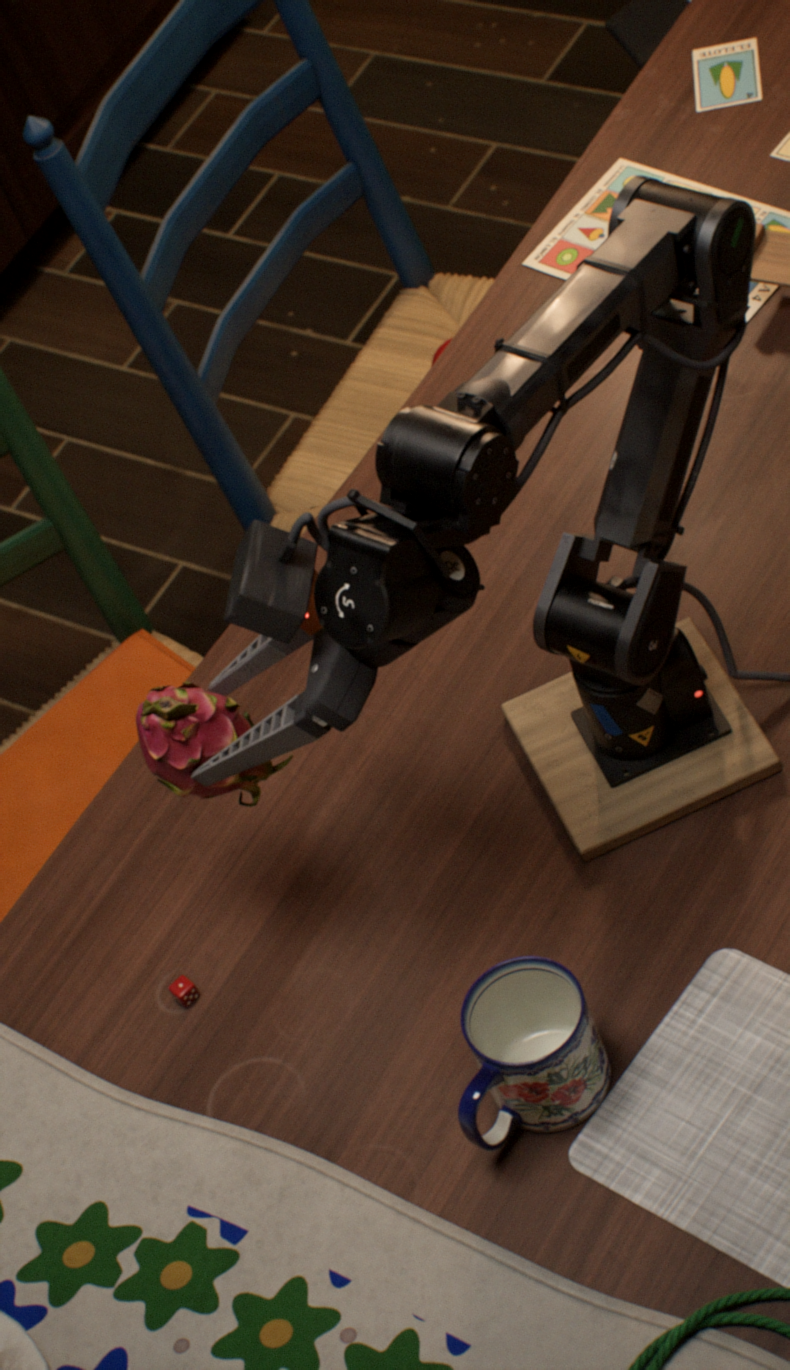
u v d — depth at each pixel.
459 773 2.036
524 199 3.616
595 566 1.933
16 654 3.330
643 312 1.764
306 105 2.689
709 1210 1.749
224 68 3.987
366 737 2.083
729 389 2.215
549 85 3.756
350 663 1.728
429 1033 1.895
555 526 2.171
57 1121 1.929
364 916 1.975
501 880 1.962
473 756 2.043
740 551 2.101
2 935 2.056
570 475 2.202
